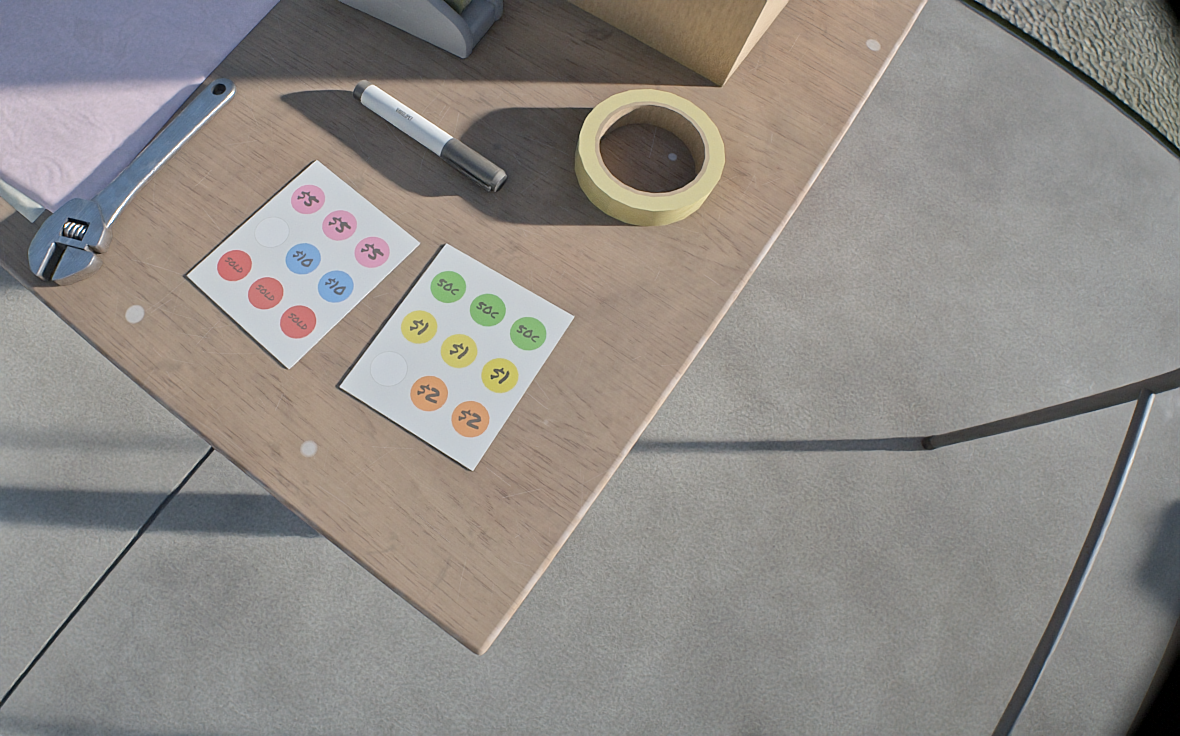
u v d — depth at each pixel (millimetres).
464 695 1027
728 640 1049
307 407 437
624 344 449
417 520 415
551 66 517
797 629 1052
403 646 1049
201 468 1134
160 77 516
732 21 452
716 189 484
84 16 537
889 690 1019
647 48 522
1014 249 1256
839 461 1134
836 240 1260
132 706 1017
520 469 424
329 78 514
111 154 495
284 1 538
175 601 1068
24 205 483
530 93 509
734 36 462
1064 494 1109
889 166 1310
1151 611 1037
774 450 1140
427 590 403
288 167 490
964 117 1350
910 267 1243
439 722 1015
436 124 501
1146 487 1108
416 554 409
